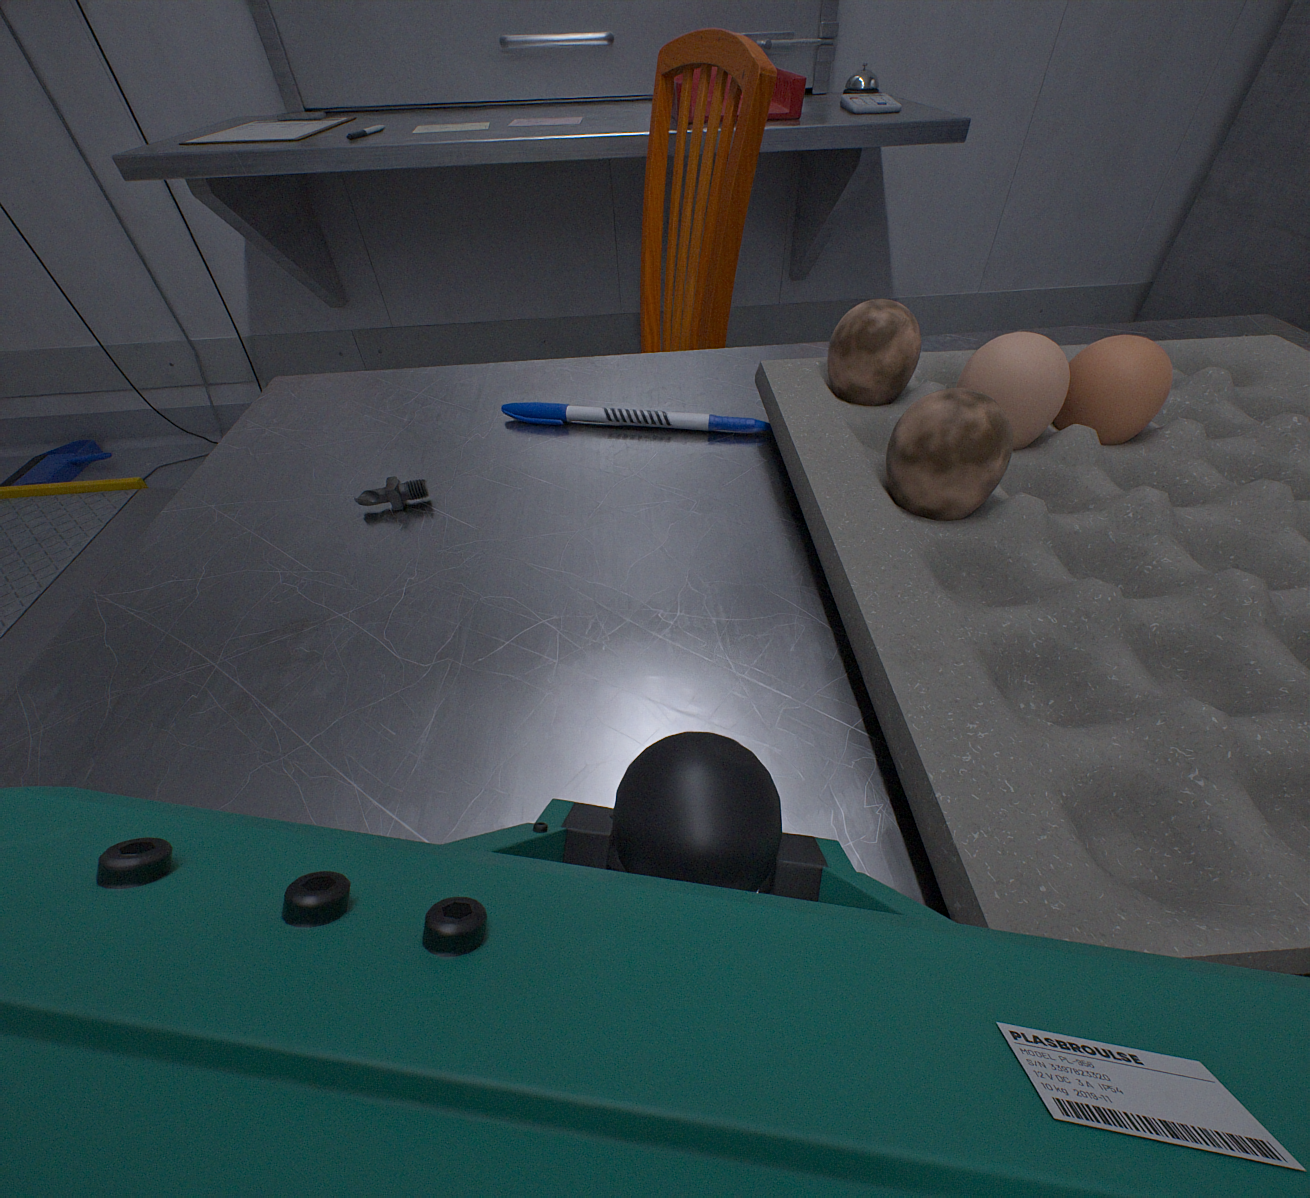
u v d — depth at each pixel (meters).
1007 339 0.261
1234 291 1.654
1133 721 0.170
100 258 1.661
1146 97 1.640
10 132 1.467
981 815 0.147
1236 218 1.633
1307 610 0.201
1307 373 0.311
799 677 0.212
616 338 1.939
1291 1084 0.056
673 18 1.415
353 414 0.360
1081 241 1.879
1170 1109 0.051
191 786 0.188
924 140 1.193
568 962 0.060
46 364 1.828
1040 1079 0.052
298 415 0.361
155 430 2.004
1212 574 0.204
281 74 1.406
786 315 1.941
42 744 0.200
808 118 1.223
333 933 0.060
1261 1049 0.060
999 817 0.147
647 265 1.162
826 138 1.175
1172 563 0.219
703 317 0.919
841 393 0.314
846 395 0.312
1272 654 0.187
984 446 0.217
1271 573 0.225
